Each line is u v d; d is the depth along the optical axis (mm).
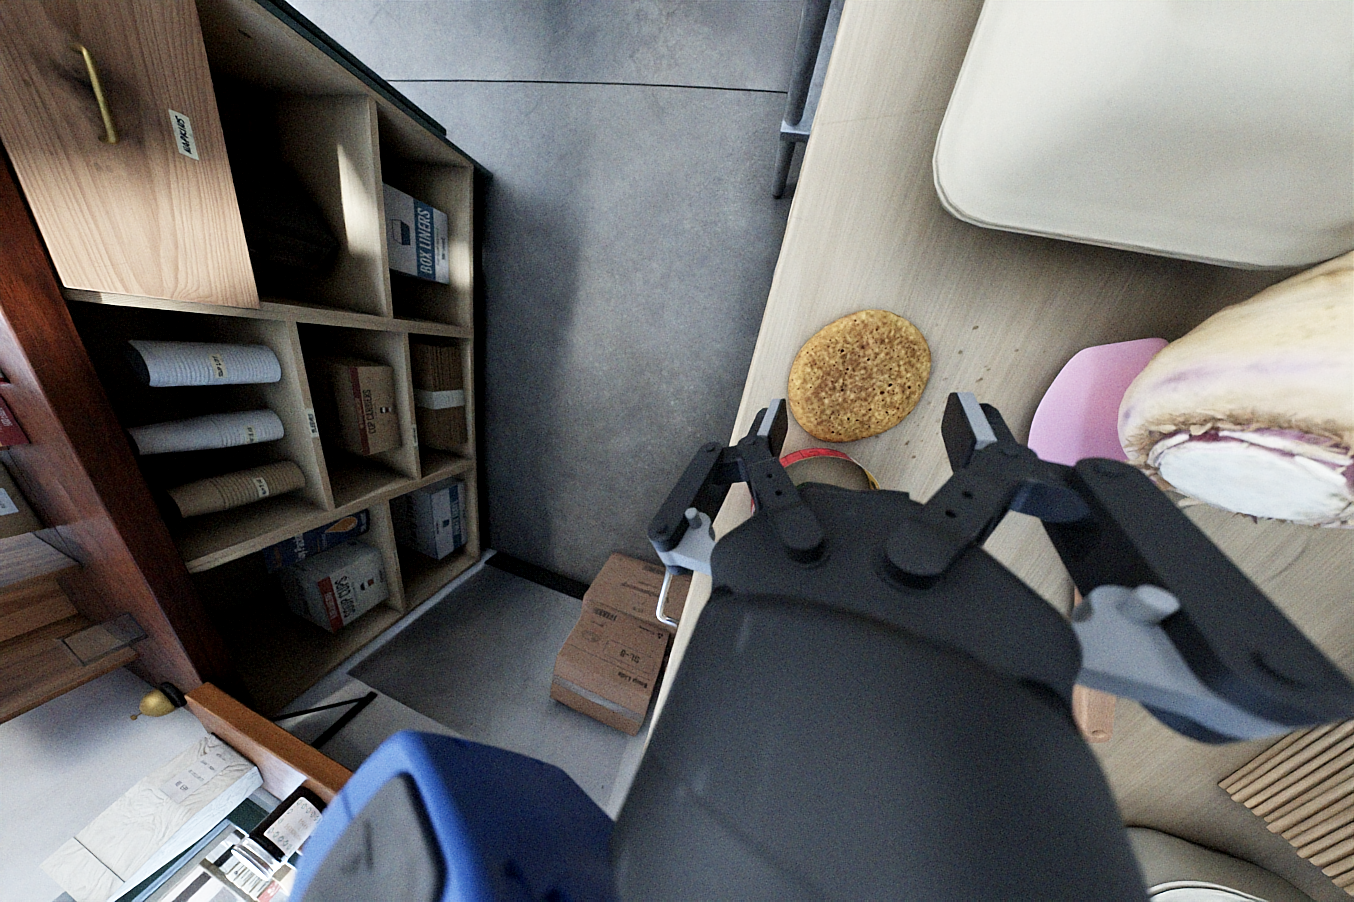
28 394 417
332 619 931
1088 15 72
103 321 661
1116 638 53
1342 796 150
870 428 170
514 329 1186
